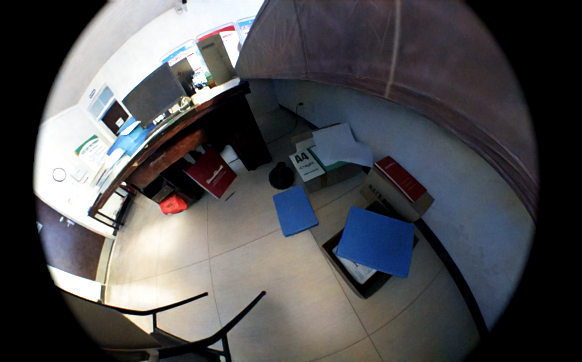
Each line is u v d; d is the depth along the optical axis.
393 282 0.421
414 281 0.377
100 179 0.329
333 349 0.297
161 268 0.715
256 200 0.954
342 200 0.788
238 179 1.156
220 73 0.585
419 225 0.510
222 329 0.213
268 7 0.062
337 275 0.534
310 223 0.696
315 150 0.809
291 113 1.738
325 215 0.757
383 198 0.574
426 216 0.457
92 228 0.730
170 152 0.459
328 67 0.067
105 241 0.945
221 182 1.039
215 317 0.472
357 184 0.829
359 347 0.270
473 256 0.180
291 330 0.401
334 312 0.422
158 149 0.417
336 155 0.733
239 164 1.302
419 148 0.398
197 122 0.439
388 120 0.494
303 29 0.058
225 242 0.788
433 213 0.410
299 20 0.054
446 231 0.340
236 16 1.243
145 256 0.816
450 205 0.310
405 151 0.479
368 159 0.678
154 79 0.449
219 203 1.027
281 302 0.505
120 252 0.914
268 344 0.361
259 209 0.898
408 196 0.424
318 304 0.465
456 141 0.226
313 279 0.551
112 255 0.904
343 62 0.054
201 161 0.819
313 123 1.298
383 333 0.278
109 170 0.341
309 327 0.398
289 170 0.928
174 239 0.888
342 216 0.724
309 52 0.071
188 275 0.663
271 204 0.901
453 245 0.297
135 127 0.533
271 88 1.811
